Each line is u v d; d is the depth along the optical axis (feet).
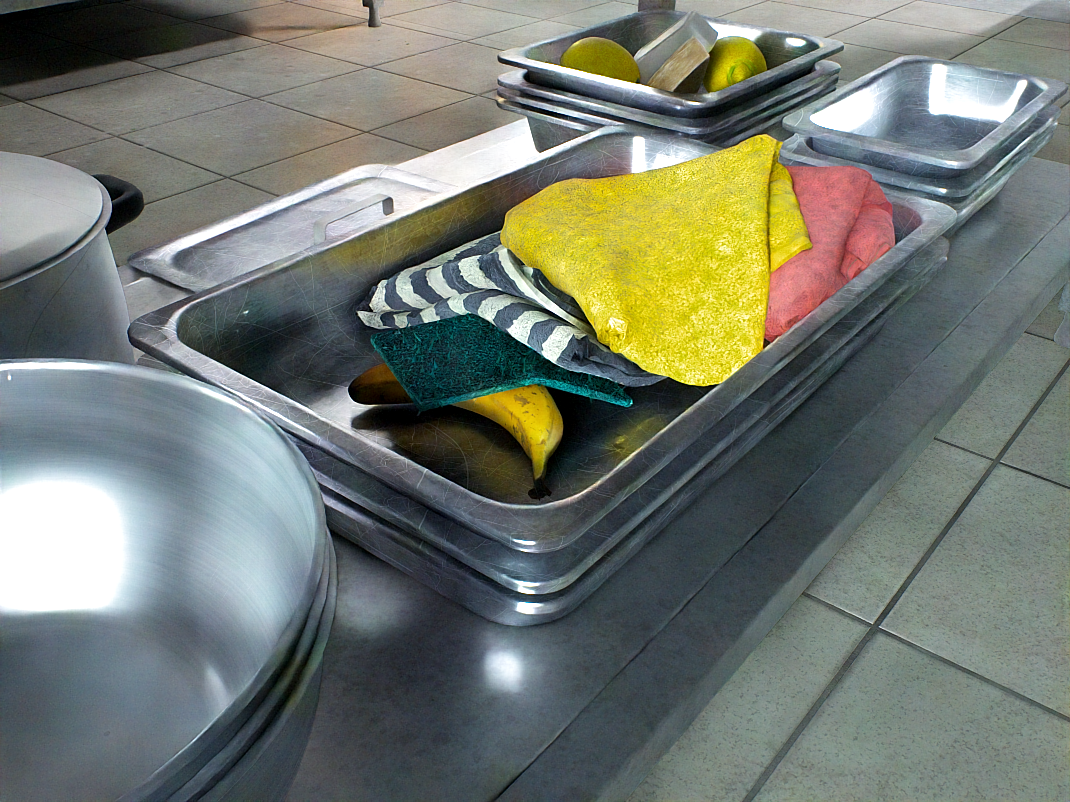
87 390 1.681
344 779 1.592
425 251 2.639
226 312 2.218
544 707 1.718
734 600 1.941
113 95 6.661
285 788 1.291
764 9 9.182
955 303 2.987
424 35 8.135
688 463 1.870
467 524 1.616
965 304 2.983
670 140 3.109
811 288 2.232
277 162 5.710
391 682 1.756
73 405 1.693
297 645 1.225
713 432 1.953
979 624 2.841
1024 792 2.390
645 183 2.605
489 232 2.810
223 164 5.666
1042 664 2.723
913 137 3.711
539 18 8.713
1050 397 3.836
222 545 1.681
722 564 2.028
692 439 1.812
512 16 8.743
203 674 1.645
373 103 6.640
